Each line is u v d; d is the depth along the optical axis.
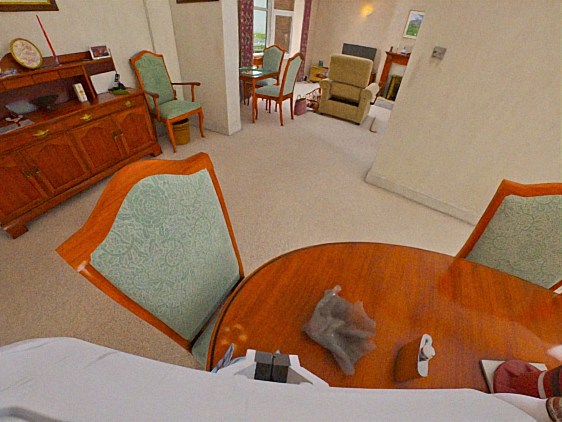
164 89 2.419
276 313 0.543
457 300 0.583
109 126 1.844
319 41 5.569
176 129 2.487
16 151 1.313
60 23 1.471
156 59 2.234
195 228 0.600
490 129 1.467
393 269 0.660
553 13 0.957
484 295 0.596
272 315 0.538
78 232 0.381
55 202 1.635
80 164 1.738
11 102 1.388
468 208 1.904
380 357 0.470
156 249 0.499
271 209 1.915
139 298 0.478
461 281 0.633
